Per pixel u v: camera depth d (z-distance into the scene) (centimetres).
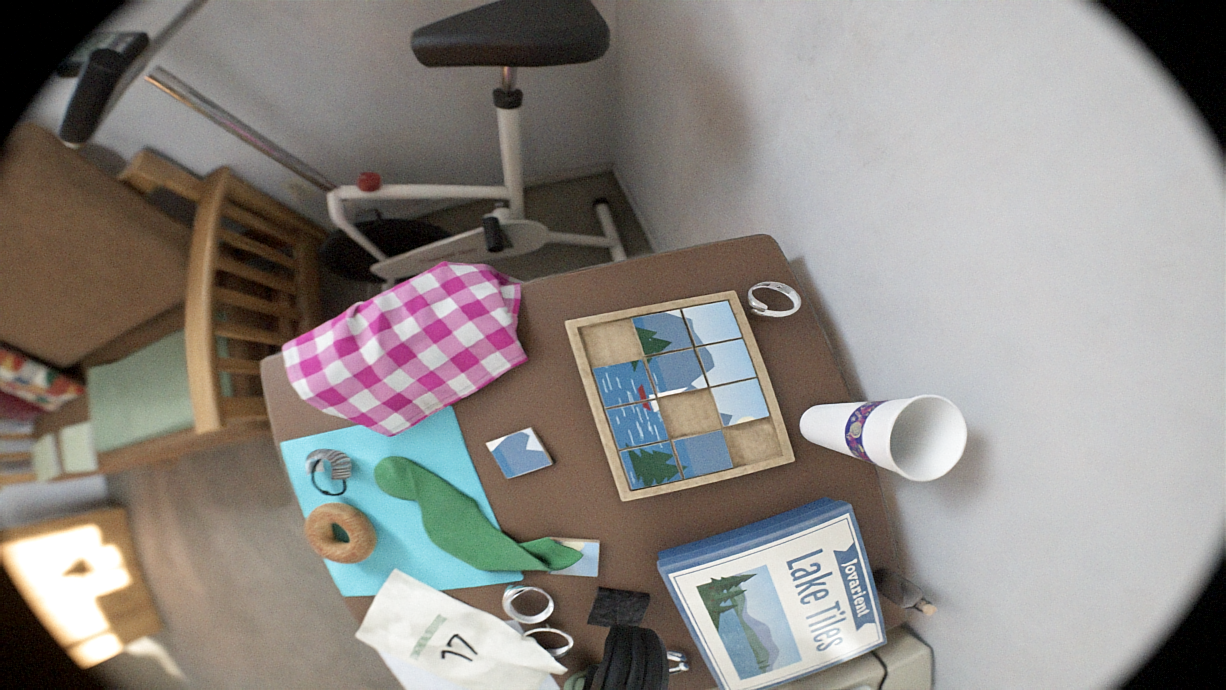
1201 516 7.6
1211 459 7.7
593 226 121.0
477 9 30.5
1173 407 10.3
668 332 40.7
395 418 38.9
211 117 29.5
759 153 44.1
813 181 37.3
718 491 39.0
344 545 35.2
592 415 40.6
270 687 85.4
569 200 122.9
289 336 83.0
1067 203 13.8
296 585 97.5
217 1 24.8
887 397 39.6
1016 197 17.1
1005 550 24.0
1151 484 11.4
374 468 38.6
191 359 53.4
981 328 24.4
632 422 39.0
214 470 104.8
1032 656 17.7
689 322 40.9
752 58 33.5
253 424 70.7
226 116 31.0
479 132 88.8
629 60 65.1
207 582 95.1
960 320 26.3
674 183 78.8
